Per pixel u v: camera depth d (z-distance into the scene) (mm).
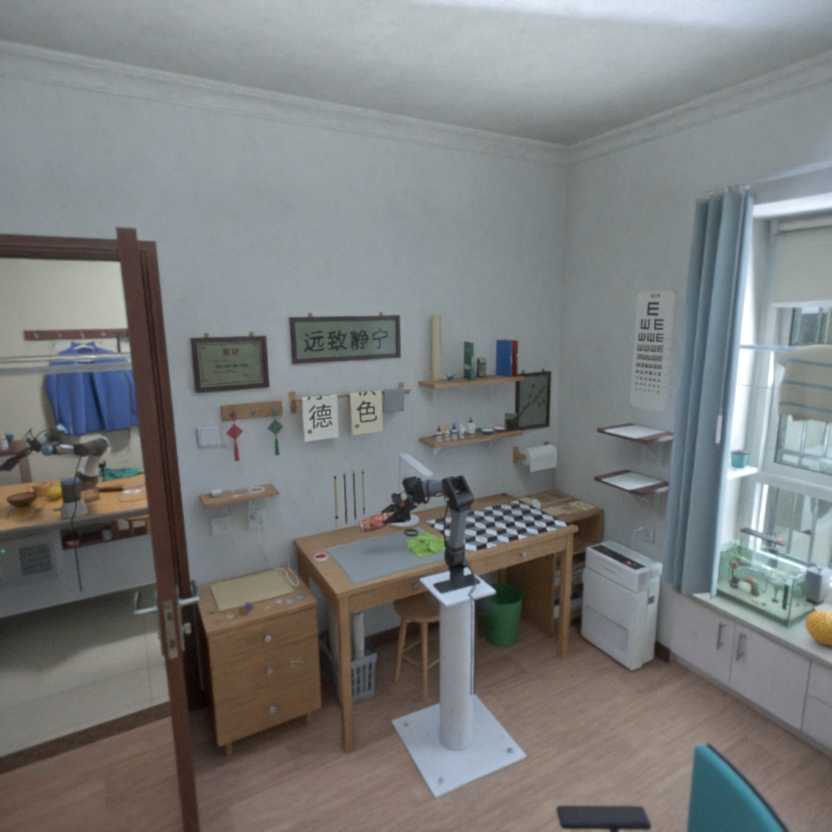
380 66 1982
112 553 3659
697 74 2083
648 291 2715
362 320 2627
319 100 2296
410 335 2779
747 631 2445
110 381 4122
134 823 1984
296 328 2475
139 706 2565
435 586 2169
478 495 3177
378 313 2671
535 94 2257
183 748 1603
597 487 3150
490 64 1975
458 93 2237
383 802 2054
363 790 2106
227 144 2218
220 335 2327
